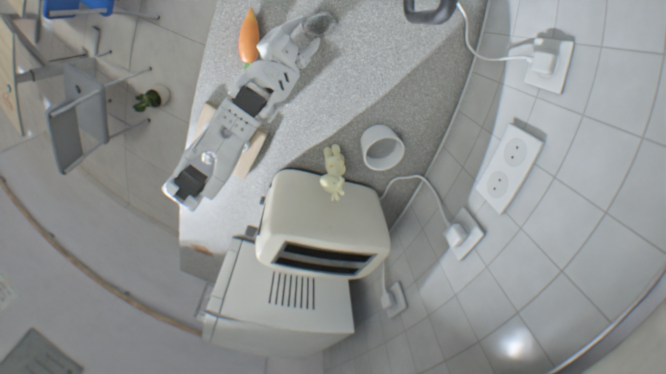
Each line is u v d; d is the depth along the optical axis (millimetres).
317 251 273
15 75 538
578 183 110
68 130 595
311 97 457
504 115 310
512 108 298
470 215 253
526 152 219
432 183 408
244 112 238
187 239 436
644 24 93
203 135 227
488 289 108
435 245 276
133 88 1313
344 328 179
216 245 436
